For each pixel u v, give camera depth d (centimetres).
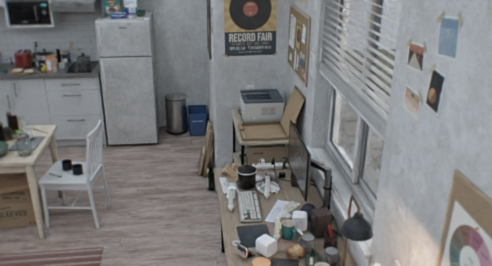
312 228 298.9
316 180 361.3
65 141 602.3
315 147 373.5
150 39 555.5
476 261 156.4
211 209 470.2
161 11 606.2
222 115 469.1
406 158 207.9
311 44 361.0
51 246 415.4
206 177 530.0
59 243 419.3
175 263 394.8
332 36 328.5
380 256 241.3
